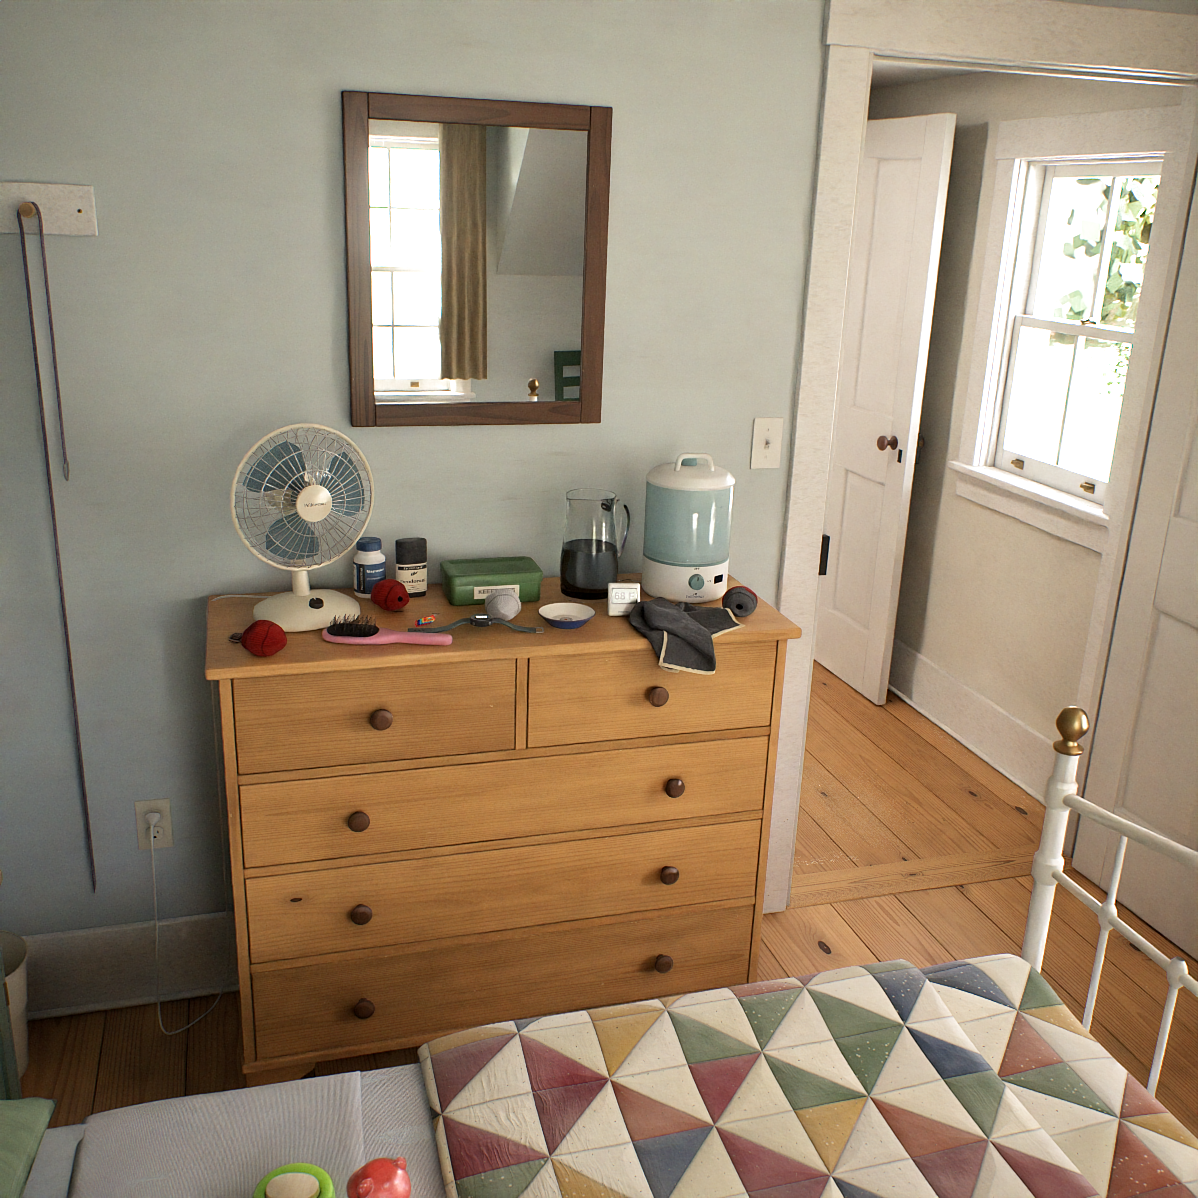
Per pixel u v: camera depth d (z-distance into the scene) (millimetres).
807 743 4009
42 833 2450
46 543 2277
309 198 2219
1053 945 2937
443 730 2163
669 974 2481
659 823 2358
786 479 2680
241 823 2223
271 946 2200
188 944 2598
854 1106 1526
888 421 4127
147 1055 2449
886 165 4048
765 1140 1464
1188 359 2784
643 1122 1486
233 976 2653
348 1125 1488
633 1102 1518
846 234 2519
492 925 2321
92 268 2153
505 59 2240
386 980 2292
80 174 2102
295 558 2153
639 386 2514
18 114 2047
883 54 2465
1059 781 1802
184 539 2347
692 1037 1630
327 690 2076
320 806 2141
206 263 2204
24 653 2328
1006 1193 1394
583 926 2383
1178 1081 2484
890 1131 1486
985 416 3867
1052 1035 1687
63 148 2082
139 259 2170
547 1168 1407
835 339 2587
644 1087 1543
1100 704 3197
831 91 2415
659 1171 1411
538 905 2337
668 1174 1407
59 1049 2456
